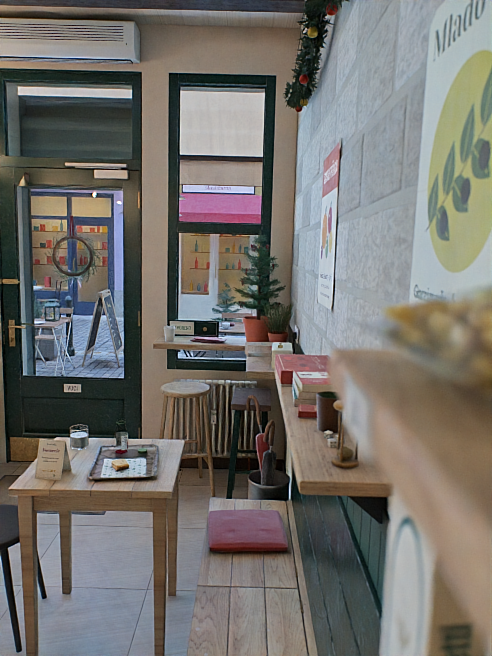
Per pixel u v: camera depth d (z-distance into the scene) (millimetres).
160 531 2106
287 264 3956
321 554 1809
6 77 3803
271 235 3927
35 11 3570
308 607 1885
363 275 1497
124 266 3969
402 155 1146
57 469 2137
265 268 3666
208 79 3775
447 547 151
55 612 2513
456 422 217
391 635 370
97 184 3886
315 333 2483
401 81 1164
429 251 940
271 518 2409
